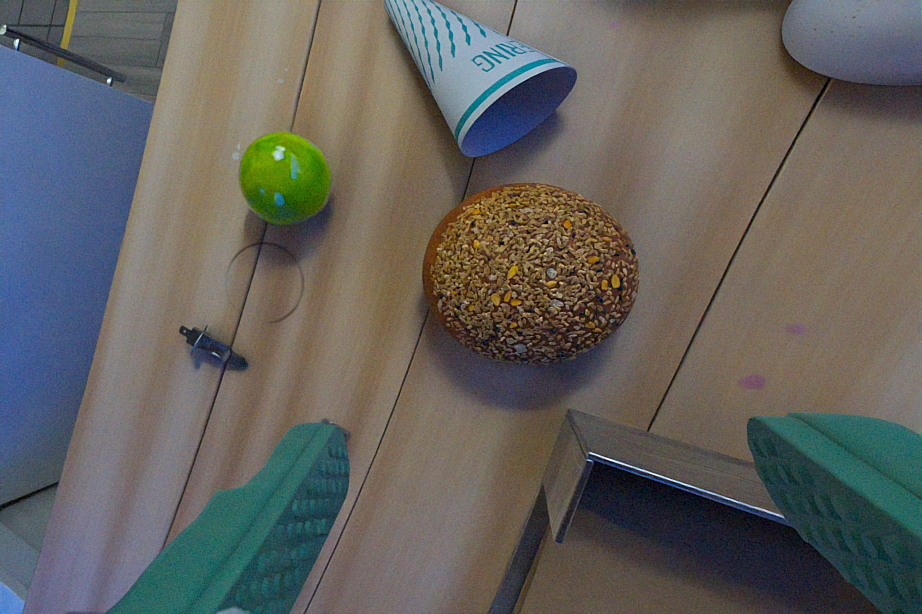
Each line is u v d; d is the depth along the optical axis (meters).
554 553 0.245
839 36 0.190
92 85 1.022
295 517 0.090
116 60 1.726
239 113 0.387
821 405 0.204
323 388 0.346
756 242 0.215
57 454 1.294
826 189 0.204
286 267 0.365
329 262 0.345
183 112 0.417
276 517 0.085
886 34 0.180
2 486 1.179
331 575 0.335
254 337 0.379
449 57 0.262
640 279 0.215
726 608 0.209
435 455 0.298
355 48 0.332
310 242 0.354
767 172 0.213
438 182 0.301
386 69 0.320
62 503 0.491
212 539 0.082
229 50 0.391
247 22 0.382
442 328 0.299
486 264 0.239
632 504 0.227
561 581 0.242
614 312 0.213
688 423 0.227
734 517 0.208
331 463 0.106
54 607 0.495
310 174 0.310
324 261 0.347
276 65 0.368
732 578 0.208
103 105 1.059
